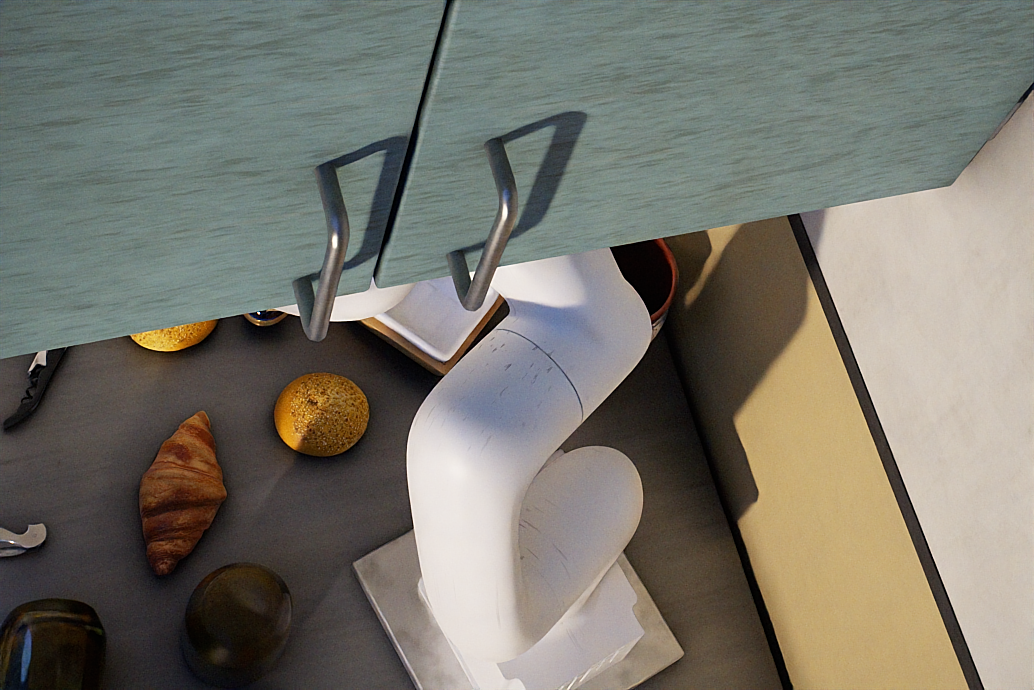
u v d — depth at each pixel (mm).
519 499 1055
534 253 1000
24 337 885
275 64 744
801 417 1413
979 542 1186
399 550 1453
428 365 1523
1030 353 1095
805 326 1382
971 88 1001
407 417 1527
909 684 1307
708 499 1567
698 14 825
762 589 1535
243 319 1531
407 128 828
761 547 1525
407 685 1413
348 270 940
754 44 869
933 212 1179
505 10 766
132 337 1482
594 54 825
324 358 1533
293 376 1517
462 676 1416
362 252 926
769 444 1478
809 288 1366
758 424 1493
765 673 1501
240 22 710
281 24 720
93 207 798
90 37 687
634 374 1609
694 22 830
